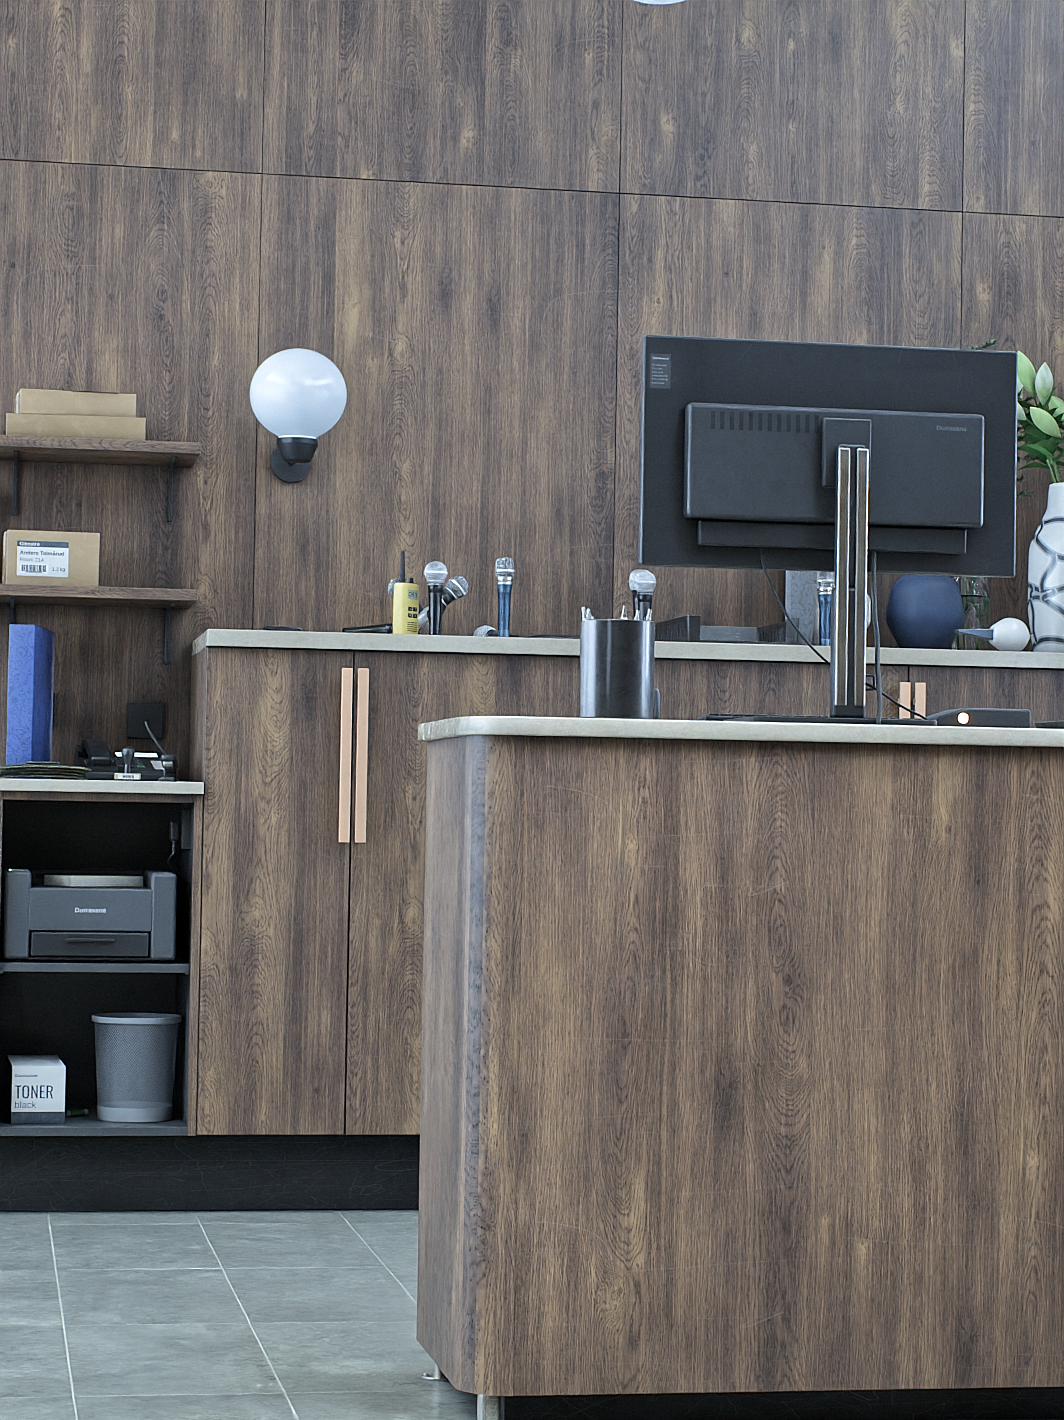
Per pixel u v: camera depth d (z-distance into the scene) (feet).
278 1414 13.934
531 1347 13.468
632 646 13.779
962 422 14.535
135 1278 17.899
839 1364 13.715
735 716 14.985
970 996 13.879
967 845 13.899
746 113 23.354
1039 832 13.962
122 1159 20.869
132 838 22.282
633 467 23.108
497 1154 13.485
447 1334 13.854
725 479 14.318
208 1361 15.244
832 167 23.463
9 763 21.257
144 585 22.421
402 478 22.789
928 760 13.879
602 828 13.598
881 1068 13.794
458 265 22.916
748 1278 13.653
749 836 13.718
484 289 22.946
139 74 22.532
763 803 13.734
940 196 23.612
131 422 21.672
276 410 21.887
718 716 14.965
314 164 22.745
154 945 20.807
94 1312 16.666
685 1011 13.640
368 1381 14.782
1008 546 14.670
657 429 14.378
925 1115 13.823
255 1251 19.081
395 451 22.786
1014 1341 13.865
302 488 22.652
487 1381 13.458
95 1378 14.737
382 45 22.865
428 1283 14.477
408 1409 14.104
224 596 22.524
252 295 22.631
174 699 22.434
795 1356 13.680
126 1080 21.467
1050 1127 13.928
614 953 13.590
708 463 14.305
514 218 23.004
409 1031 21.019
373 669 21.053
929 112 23.617
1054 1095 13.936
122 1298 17.159
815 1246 13.713
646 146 23.205
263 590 22.577
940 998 13.853
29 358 22.323
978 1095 13.871
